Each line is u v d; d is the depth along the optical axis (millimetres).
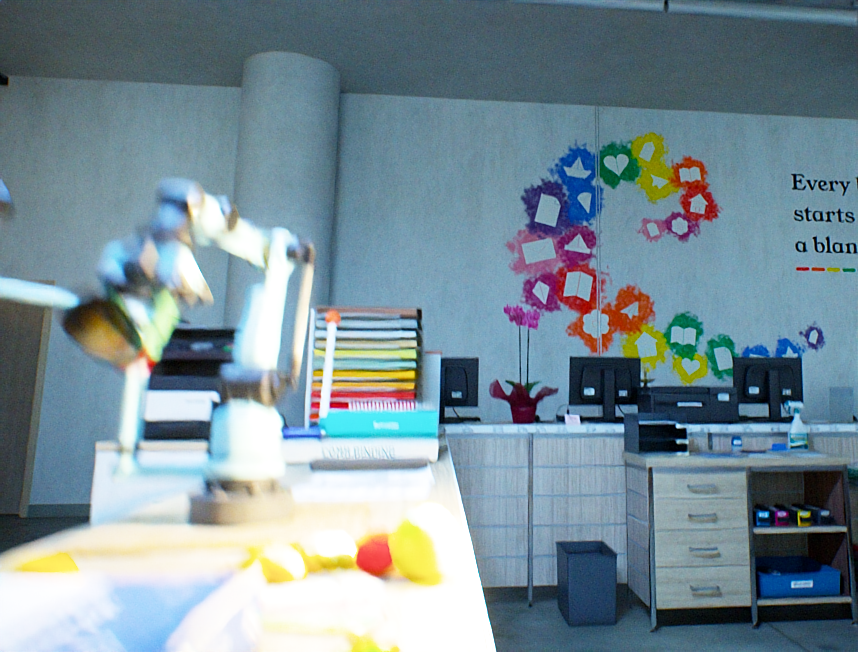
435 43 6890
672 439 3956
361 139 7969
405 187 7937
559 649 3392
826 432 4453
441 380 4482
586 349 7876
